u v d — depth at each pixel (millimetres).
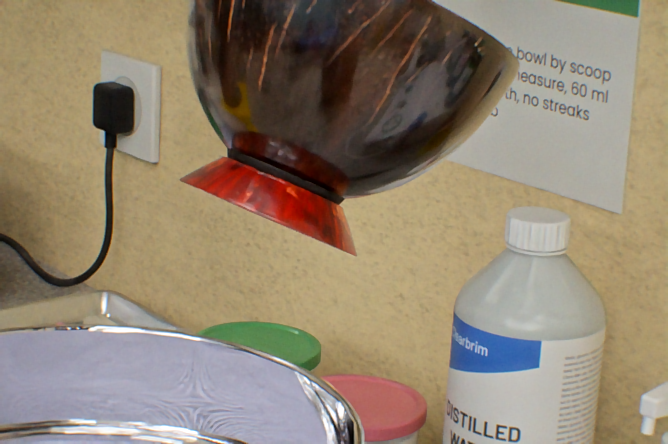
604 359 1042
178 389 857
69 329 850
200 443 855
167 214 1389
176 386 857
